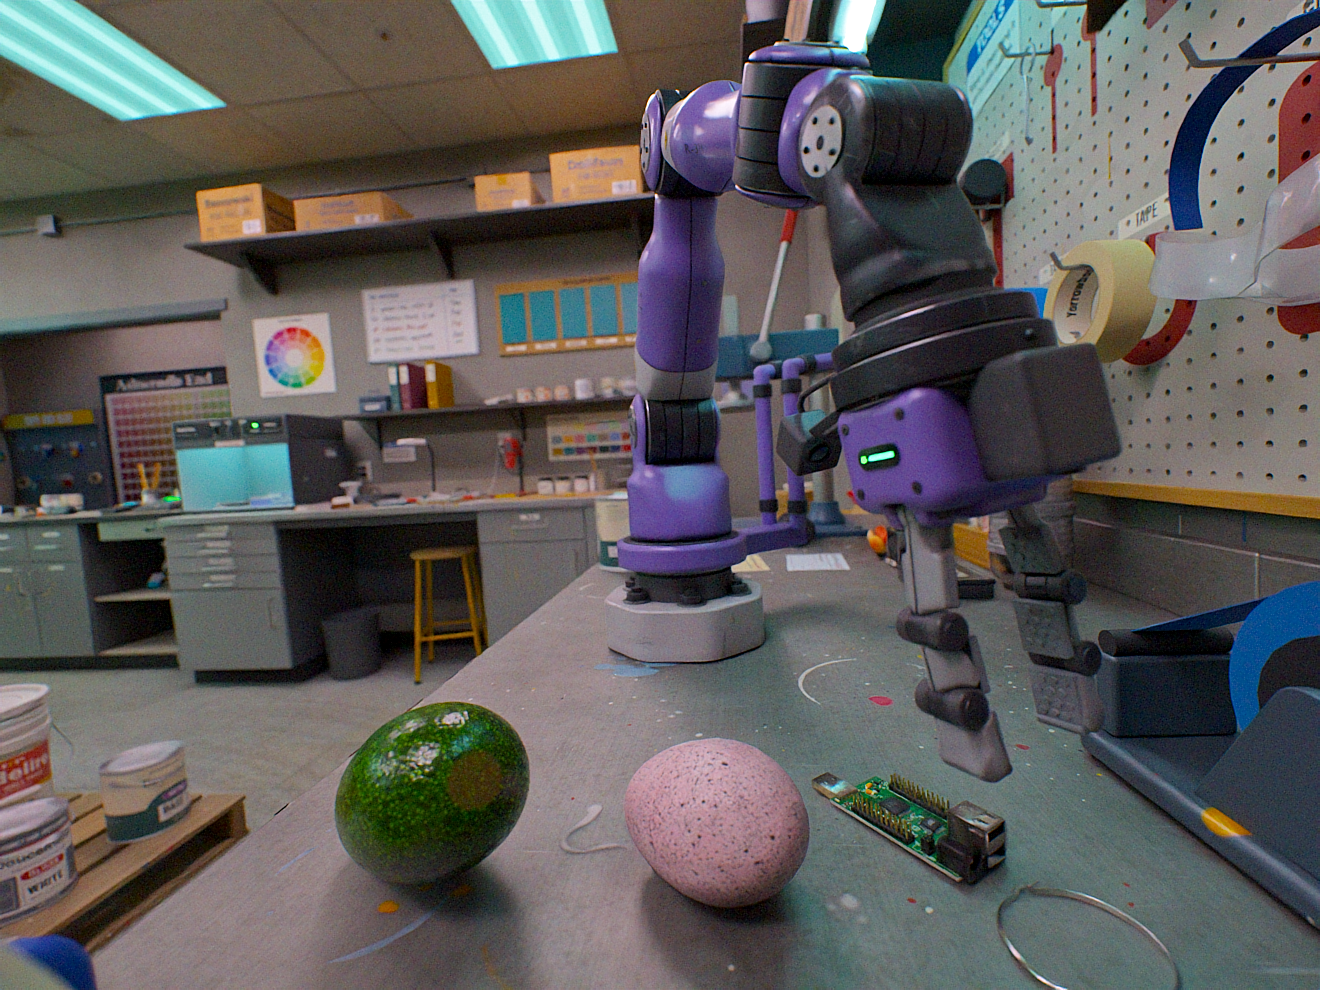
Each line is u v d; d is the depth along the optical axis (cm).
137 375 558.3
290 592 283.4
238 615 281.6
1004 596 62.9
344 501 288.7
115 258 338.5
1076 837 24.6
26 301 346.9
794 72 20.6
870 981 18.5
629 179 272.8
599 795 29.8
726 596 51.5
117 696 283.7
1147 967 18.5
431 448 326.2
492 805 20.9
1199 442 49.3
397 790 20.2
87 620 319.7
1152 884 21.8
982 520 79.7
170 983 20.0
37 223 337.0
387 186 315.3
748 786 20.9
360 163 318.3
